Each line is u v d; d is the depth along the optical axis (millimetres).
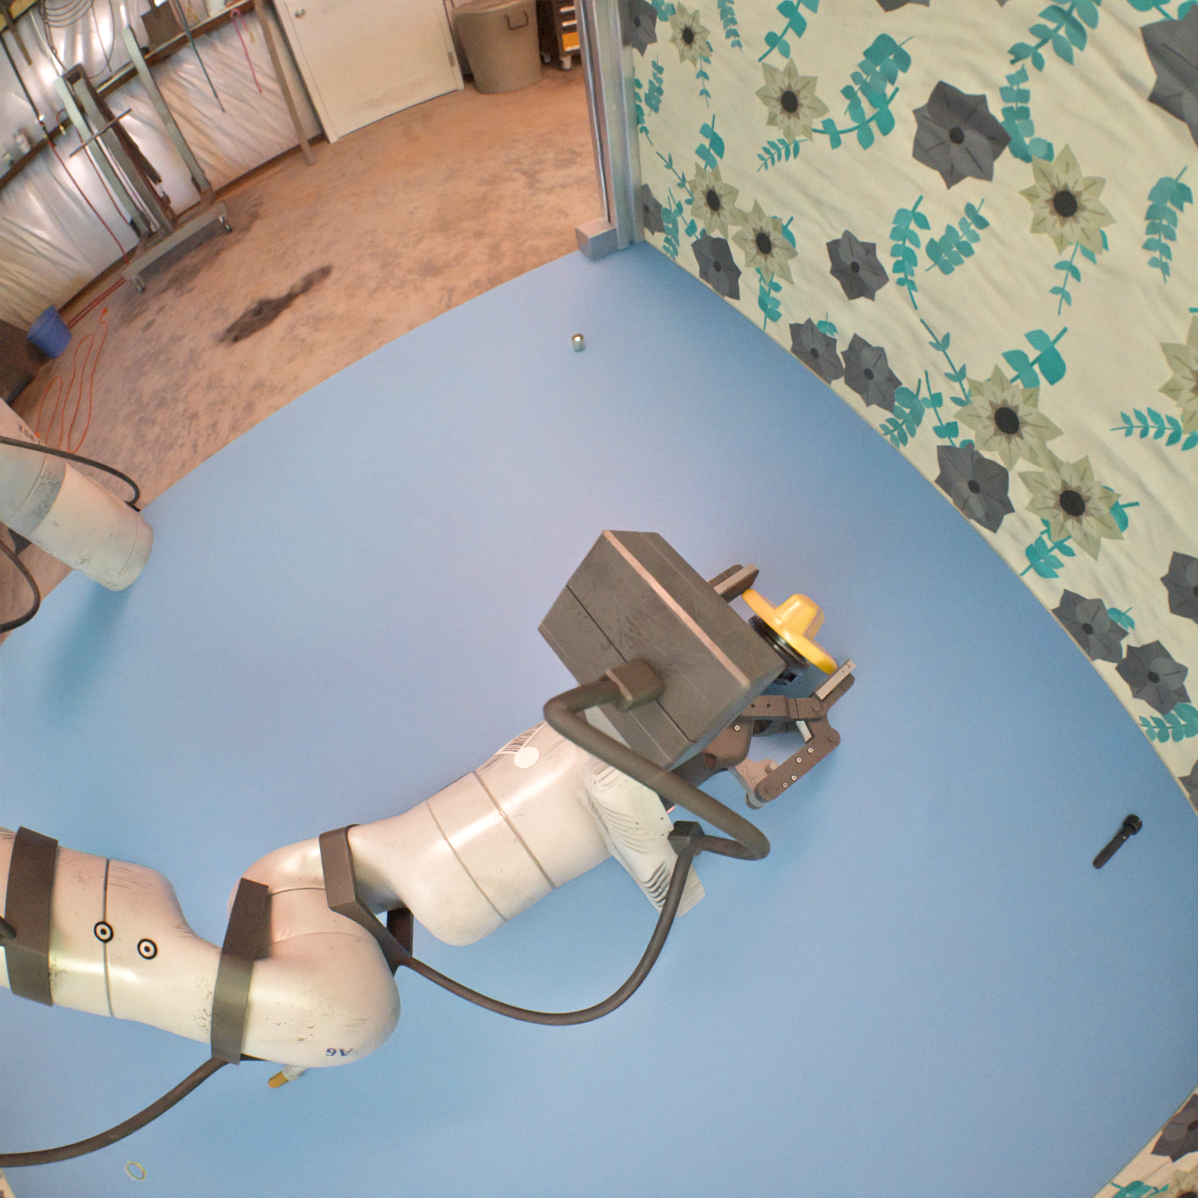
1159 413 237
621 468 486
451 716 397
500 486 486
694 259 582
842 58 272
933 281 339
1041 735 358
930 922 309
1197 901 270
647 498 471
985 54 195
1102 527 315
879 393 459
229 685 414
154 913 130
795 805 356
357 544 469
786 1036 283
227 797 369
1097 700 364
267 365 1725
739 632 165
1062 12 139
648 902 333
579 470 488
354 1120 251
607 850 231
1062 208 223
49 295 2225
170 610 451
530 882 210
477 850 204
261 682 414
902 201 317
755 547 445
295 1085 260
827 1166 229
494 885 201
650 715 159
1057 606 390
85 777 371
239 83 2172
